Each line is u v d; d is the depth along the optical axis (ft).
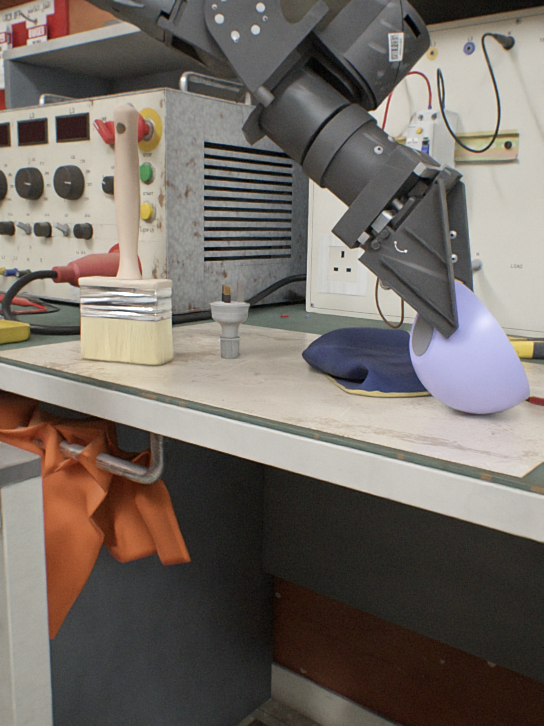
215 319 2.304
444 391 1.632
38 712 1.886
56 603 2.629
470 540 3.729
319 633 4.646
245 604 4.593
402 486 1.420
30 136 3.642
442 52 3.027
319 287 3.574
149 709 4.027
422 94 3.107
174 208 3.154
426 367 1.637
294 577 4.520
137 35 3.796
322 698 4.671
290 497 4.450
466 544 3.746
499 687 3.901
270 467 4.519
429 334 1.627
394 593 4.068
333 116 1.656
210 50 1.578
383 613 4.134
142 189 3.197
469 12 3.269
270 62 1.573
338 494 4.217
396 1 1.623
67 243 3.586
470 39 2.946
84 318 2.246
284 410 1.713
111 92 5.062
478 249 3.046
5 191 3.838
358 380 2.036
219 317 2.287
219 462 4.212
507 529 1.296
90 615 3.600
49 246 3.683
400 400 1.832
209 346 2.564
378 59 1.633
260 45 1.563
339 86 1.706
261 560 4.665
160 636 4.018
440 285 1.547
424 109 3.111
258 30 1.557
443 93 2.939
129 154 2.126
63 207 3.567
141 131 3.025
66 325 3.029
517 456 1.404
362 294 3.426
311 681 4.729
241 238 3.671
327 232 3.506
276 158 3.645
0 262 3.983
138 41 3.923
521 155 2.883
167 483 3.900
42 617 1.856
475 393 1.590
